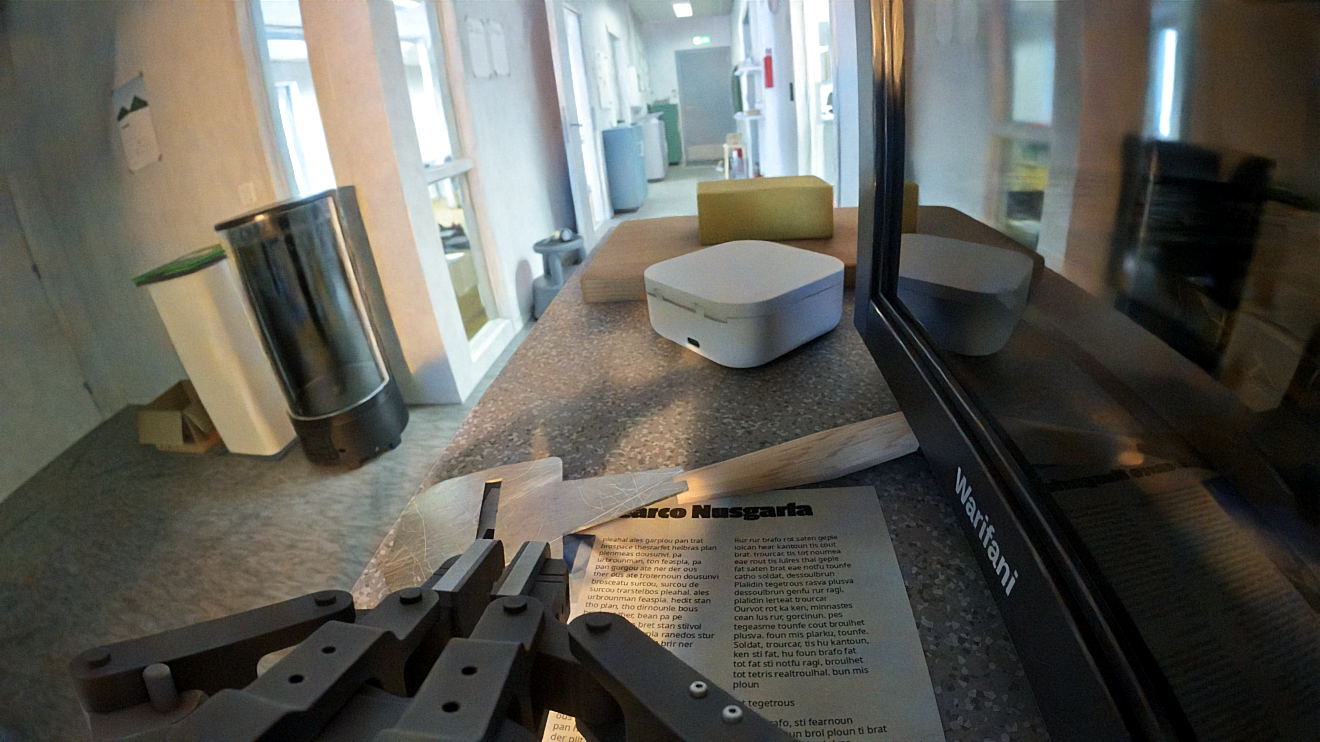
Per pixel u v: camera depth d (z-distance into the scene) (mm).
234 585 1216
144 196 1792
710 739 60
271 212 1314
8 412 1616
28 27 1355
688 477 199
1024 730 102
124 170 1734
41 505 1514
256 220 1297
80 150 1690
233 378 1660
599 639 87
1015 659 122
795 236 457
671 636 151
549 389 303
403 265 1846
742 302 275
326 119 1598
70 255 1997
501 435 264
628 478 205
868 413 247
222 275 1583
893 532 177
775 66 3283
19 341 1706
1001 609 115
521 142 2867
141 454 1911
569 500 200
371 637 73
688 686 72
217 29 1437
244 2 1419
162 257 1939
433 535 192
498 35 2493
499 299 2618
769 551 178
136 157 1696
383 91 1552
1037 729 101
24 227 1706
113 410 2351
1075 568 91
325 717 55
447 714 56
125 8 1366
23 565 1159
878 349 240
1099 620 79
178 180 1746
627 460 236
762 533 187
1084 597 85
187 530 1429
